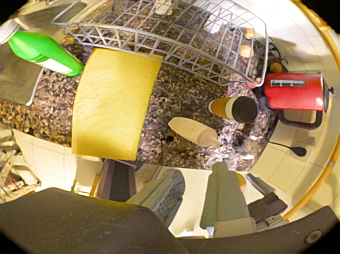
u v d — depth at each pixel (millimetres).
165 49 225
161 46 221
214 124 311
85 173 1191
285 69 333
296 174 245
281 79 225
